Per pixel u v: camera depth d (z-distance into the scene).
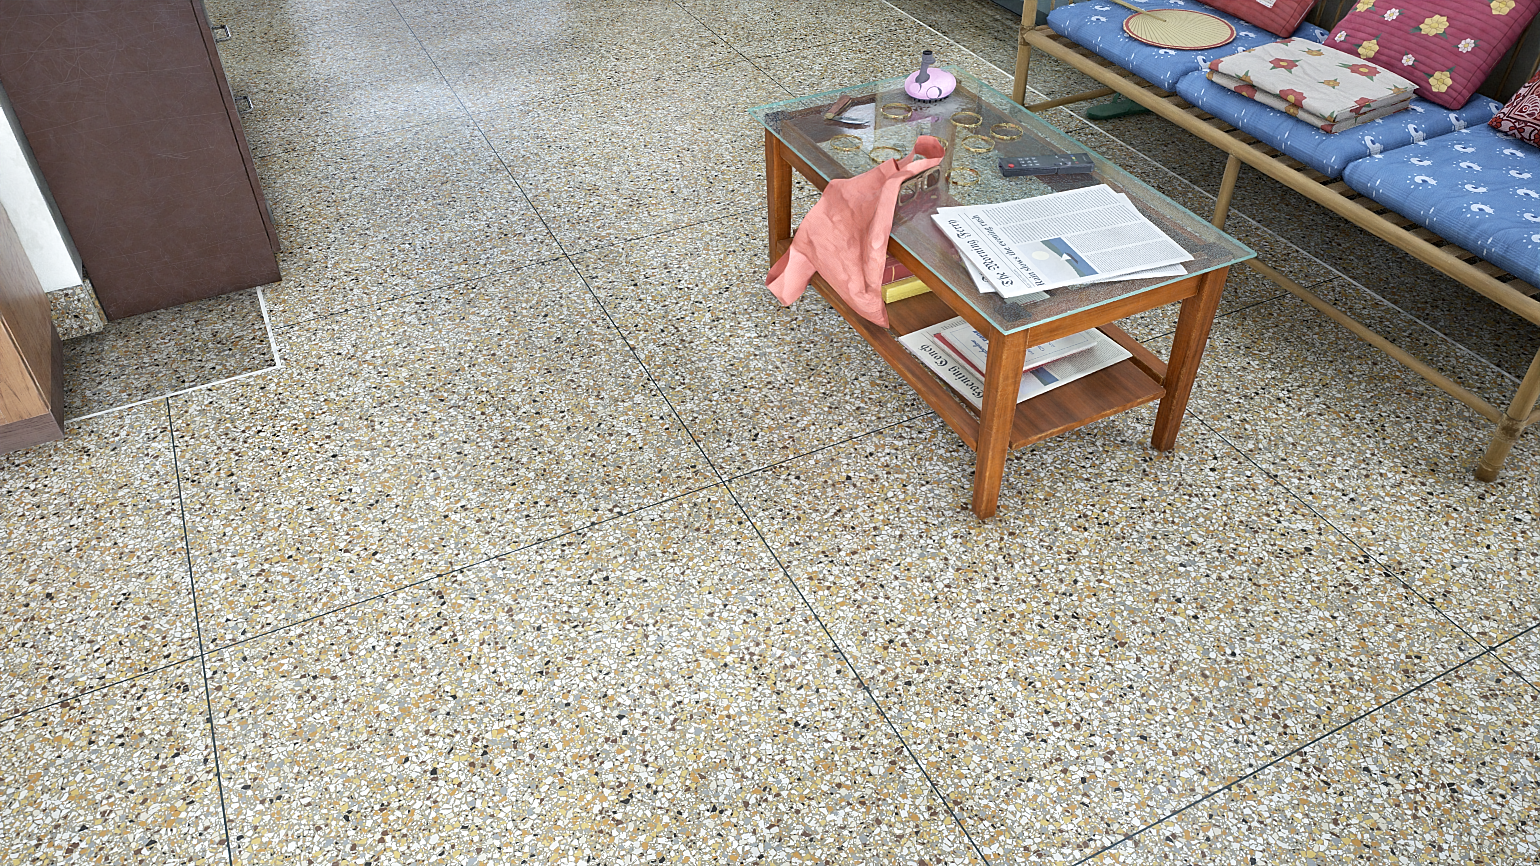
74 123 2.268
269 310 2.551
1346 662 1.757
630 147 3.163
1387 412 2.228
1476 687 1.717
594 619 1.841
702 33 3.822
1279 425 2.201
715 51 3.698
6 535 2.005
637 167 3.069
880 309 2.095
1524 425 1.980
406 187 2.996
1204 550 1.945
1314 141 2.239
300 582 1.911
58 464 2.151
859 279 2.046
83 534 2.005
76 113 2.260
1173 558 1.931
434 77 3.560
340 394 2.309
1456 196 2.038
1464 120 2.310
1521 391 1.951
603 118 3.311
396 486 2.093
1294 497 2.044
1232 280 2.603
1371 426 2.195
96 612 1.864
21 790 1.607
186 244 2.502
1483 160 2.143
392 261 2.707
